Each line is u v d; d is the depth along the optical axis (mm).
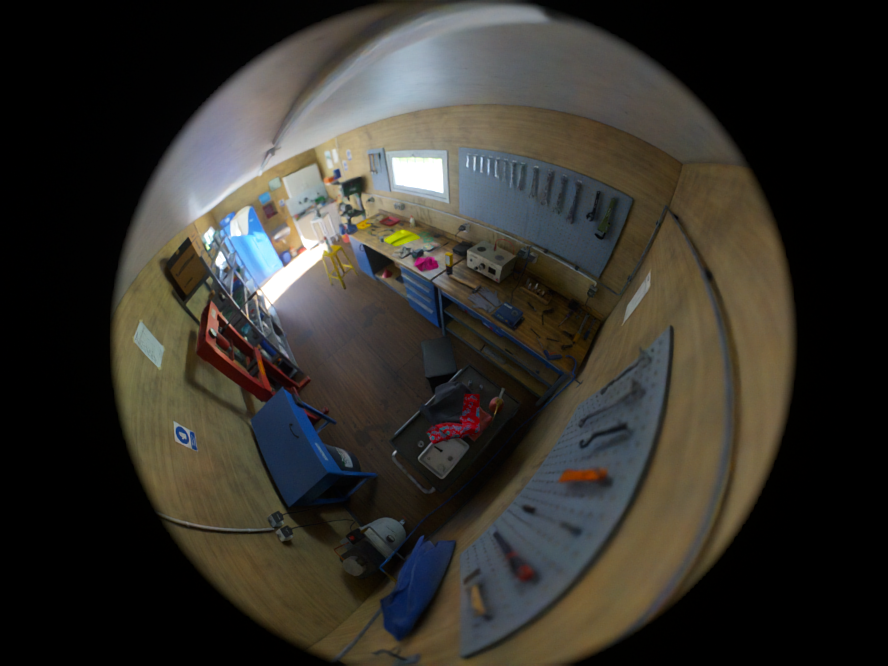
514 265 1799
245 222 2455
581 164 933
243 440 914
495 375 2341
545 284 1859
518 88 420
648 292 714
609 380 710
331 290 3249
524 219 1573
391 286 2940
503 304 1639
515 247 1863
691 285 314
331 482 1083
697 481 87
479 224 1941
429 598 277
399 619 172
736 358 100
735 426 64
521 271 1873
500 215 1708
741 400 68
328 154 2721
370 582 712
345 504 1527
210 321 839
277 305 3157
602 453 379
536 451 1053
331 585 470
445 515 1536
